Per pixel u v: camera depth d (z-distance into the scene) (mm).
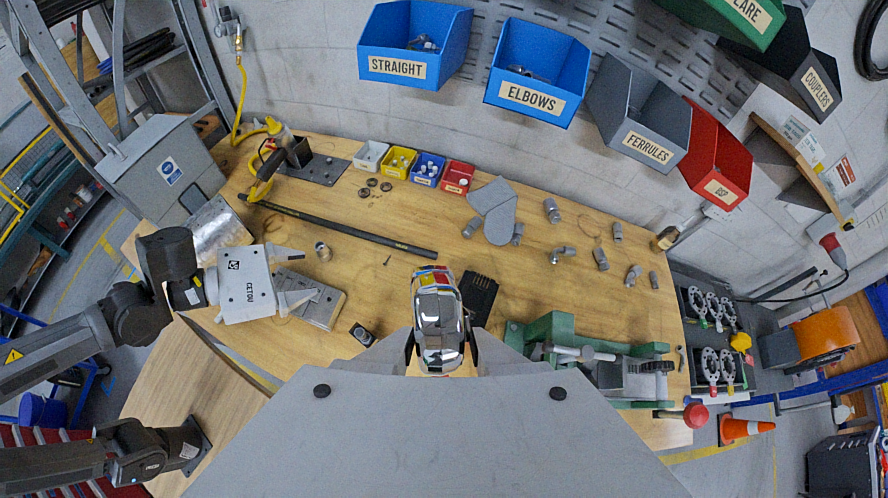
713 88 329
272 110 719
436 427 55
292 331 386
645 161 341
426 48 384
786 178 363
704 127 312
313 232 517
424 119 659
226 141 668
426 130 689
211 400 258
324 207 564
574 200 758
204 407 246
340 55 529
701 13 169
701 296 612
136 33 372
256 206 530
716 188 315
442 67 330
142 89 580
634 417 365
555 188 742
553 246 603
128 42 370
